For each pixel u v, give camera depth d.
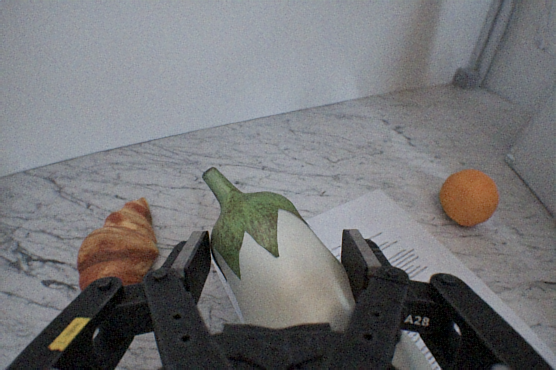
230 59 0.376
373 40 0.454
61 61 0.290
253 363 0.068
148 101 0.363
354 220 0.308
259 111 0.447
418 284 0.104
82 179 0.335
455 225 0.309
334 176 0.360
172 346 0.066
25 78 0.281
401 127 0.455
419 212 0.321
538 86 0.511
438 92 0.568
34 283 0.234
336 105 0.498
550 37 0.264
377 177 0.362
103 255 0.219
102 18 0.283
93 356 0.080
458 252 0.282
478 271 0.266
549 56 0.473
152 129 0.389
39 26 0.259
